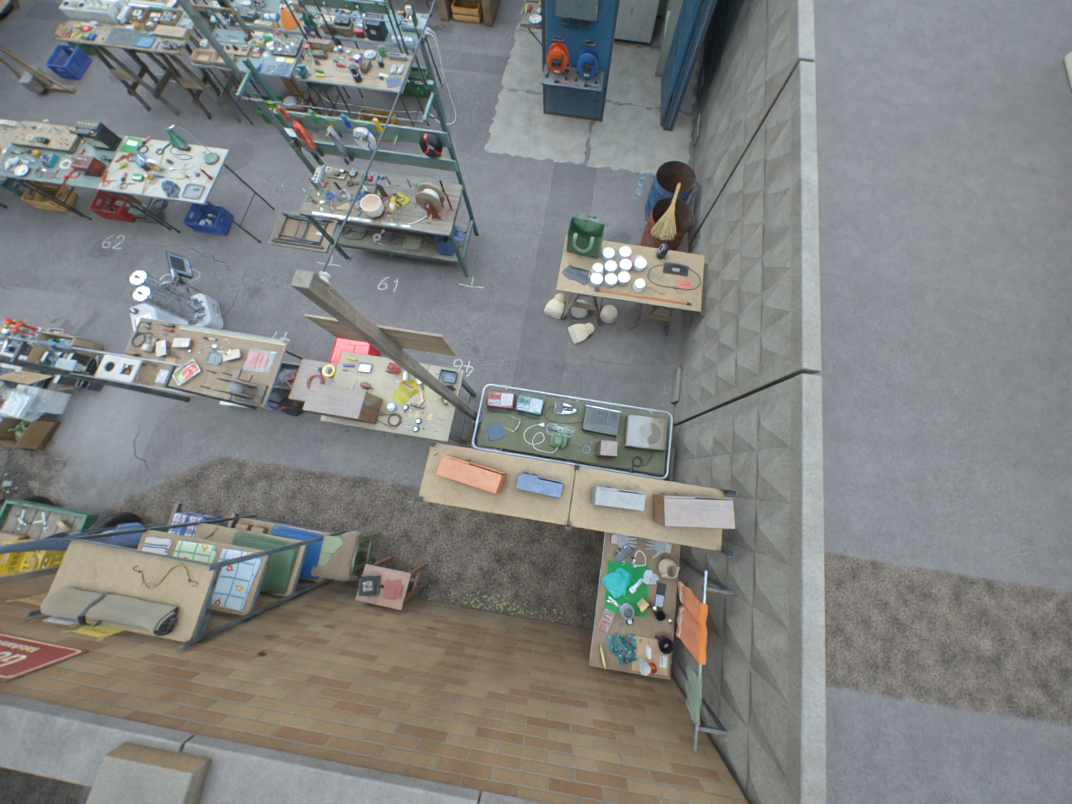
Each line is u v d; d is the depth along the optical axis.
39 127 3.603
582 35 3.813
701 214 3.847
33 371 3.648
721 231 3.198
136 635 2.076
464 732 1.763
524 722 1.906
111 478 3.573
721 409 2.647
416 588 3.315
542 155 4.554
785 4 2.598
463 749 1.656
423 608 3.133
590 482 2.069
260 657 2.075
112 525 3.208
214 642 2.141
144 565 2.129
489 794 1.415
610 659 2.576
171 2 4.020
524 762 1.639
